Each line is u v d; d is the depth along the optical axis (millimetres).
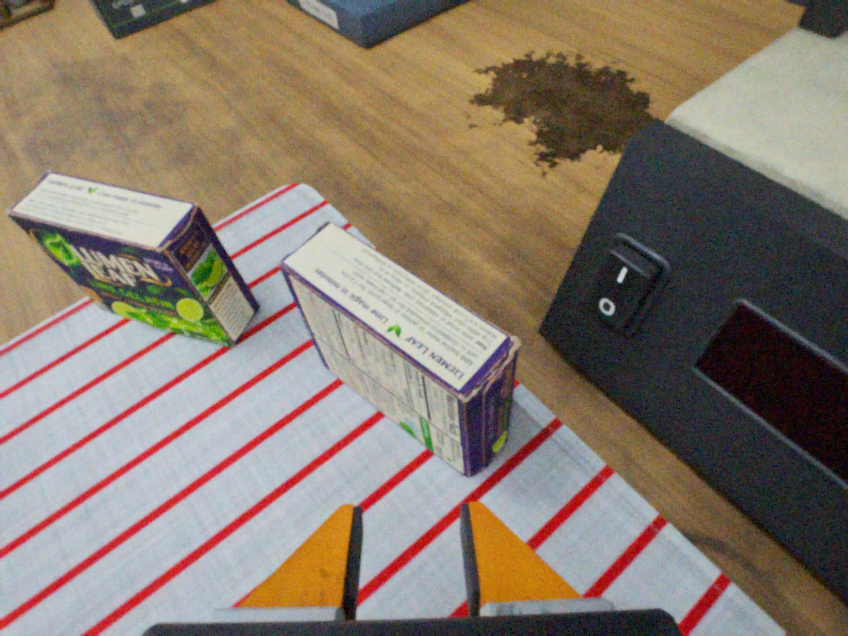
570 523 195
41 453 228
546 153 323
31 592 194
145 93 404
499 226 291
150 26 474
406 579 189
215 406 236
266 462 219
